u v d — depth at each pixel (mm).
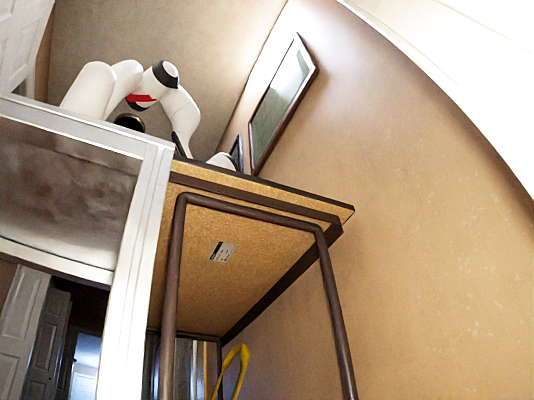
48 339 3120
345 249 772
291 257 855
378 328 593
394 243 620
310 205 707
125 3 1743
